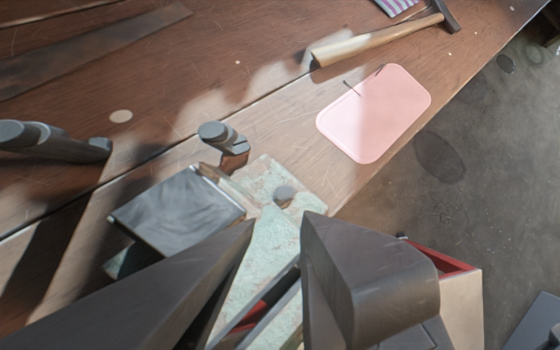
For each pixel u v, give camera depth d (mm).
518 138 1670
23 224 233
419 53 541
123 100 293
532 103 1876
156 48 324
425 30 574
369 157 411
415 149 1268
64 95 272
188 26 350
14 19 273
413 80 508
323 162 376
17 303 218
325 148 384
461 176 1348
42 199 243
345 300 54
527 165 1625
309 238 88
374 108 445
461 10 664
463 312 501
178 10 347
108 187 265
